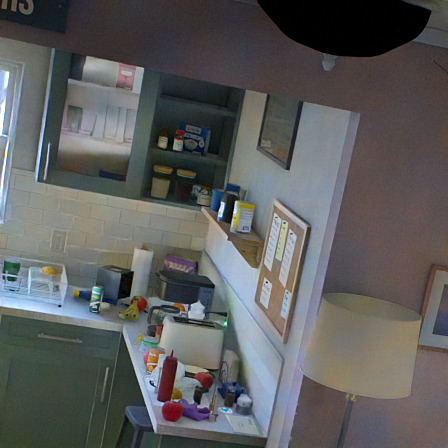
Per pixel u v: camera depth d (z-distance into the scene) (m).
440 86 4.005
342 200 4.053
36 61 5.895
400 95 3.985
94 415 5.900
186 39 3.787
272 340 4.701
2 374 5.742
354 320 3.835
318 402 4.262
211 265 6.054
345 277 4.139
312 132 4.535
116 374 5.860
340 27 1.931
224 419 4.670
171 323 5.173
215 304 5.828
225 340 5.499
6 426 5.832
